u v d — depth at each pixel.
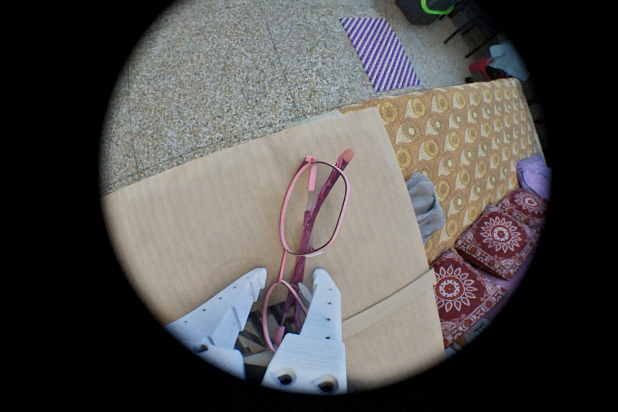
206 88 0.938
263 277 0.103
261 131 0.987
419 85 1.279
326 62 1.122
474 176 0.846
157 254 0.099
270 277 0.115
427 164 0.775
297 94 1.055
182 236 0.105
